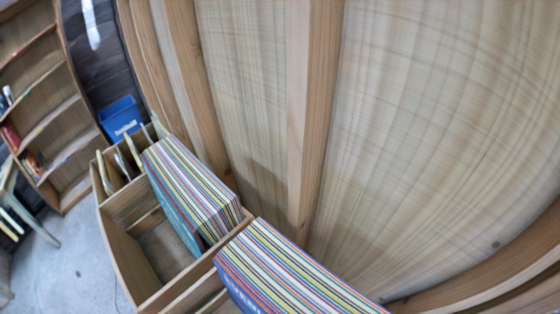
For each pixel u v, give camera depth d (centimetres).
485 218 23.7
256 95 50.2
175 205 36.8
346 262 68.6
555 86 7.2
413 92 24.5
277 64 39.3
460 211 27.4
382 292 63.1
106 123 119.9
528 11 5.8
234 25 40.4
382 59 25.0
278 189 72.1
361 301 24.2
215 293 50.2
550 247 8.3
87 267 84.4
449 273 35.1
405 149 30.4
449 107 21.7
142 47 72.9
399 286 53.1
